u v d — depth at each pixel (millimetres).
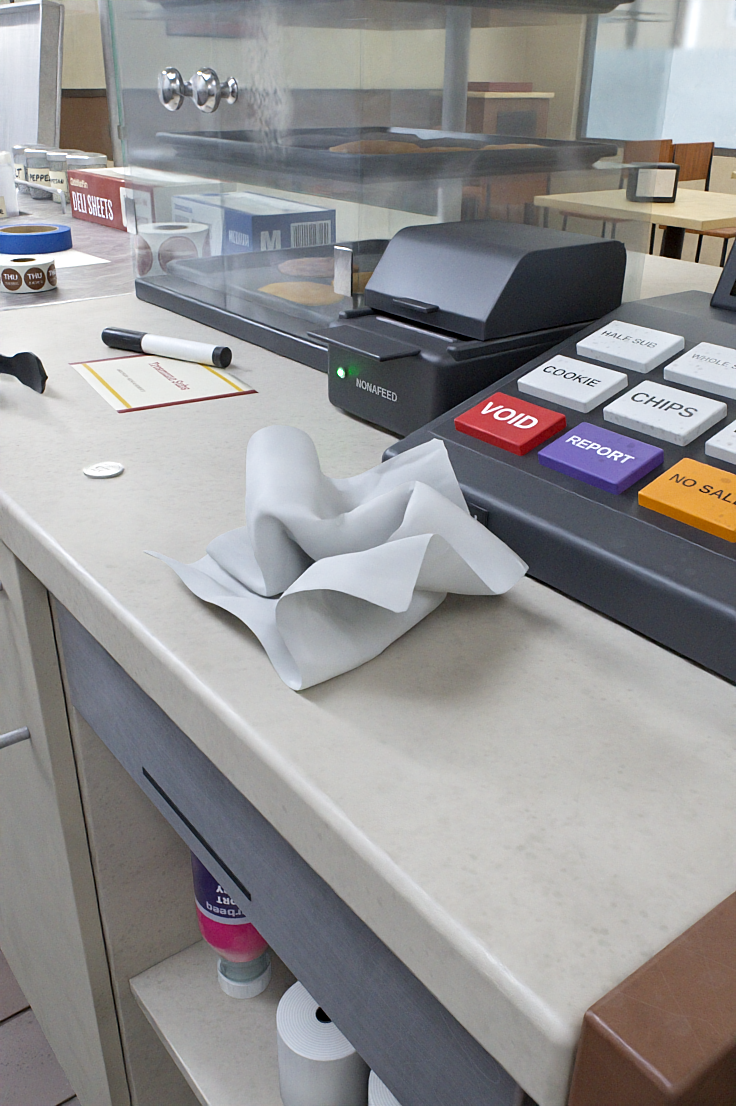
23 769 767
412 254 660
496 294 595
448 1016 342
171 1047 745
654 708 376
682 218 2849
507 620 435
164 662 408
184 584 461
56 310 982
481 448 516
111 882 748
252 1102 704
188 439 643
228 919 723
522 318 613
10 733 706
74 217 1596
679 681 393
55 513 533
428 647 414
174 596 451
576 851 306
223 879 495
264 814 364
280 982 799
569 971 264
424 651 411
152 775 543
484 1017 275
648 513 440
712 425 485
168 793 529
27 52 2054
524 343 623
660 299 628
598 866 300
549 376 549
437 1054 357
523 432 506
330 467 600
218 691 382
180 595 452
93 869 748
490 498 479
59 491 561
